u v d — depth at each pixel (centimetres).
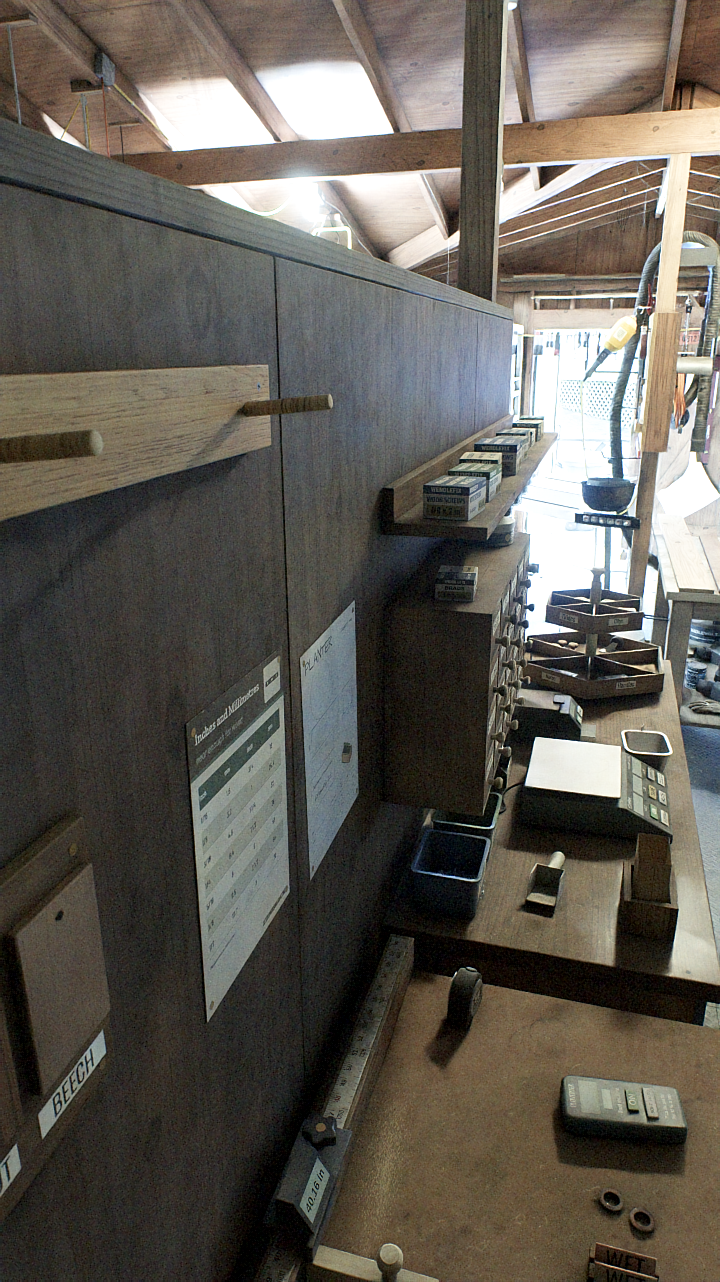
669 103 390.5
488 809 170.4
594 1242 94.3
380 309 111.7
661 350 393.5
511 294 720.8
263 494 78.9
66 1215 56.8
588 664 242.7
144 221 55.9
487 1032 123.5
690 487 719.3
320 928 109.3
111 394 50.5
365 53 367.0
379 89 394.0
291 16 365.4
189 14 348.3
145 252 56.1
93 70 394.9
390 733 133.6
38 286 46.2
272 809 88.1
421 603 127.8
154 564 60.7
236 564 74.4
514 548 162.9
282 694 88.0
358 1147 105.8
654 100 409.6
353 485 106.6
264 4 358.5
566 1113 107.0
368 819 129.3
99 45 395.4
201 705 70.1
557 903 149.1
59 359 48.4
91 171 49.8
